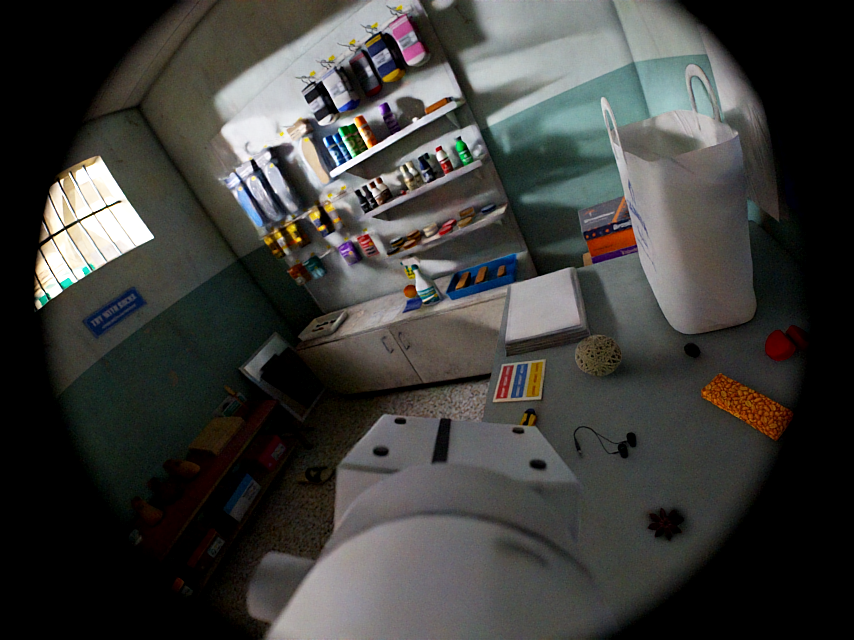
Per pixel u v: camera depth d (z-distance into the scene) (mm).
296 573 80
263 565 81
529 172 1550
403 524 66
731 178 382
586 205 1554
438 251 1892
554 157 1483
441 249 1880
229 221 2256
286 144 1798
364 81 1465
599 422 480
